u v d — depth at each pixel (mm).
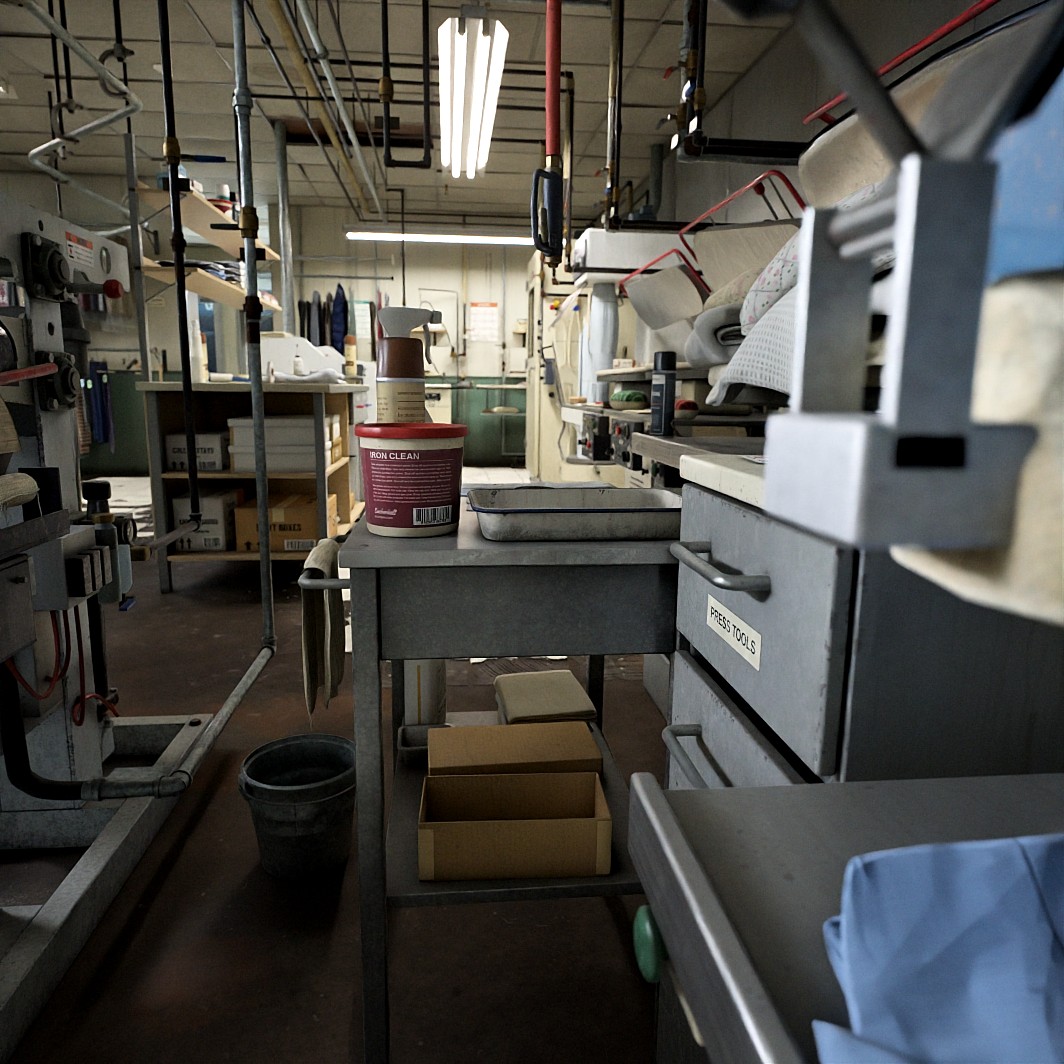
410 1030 1105
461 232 7674
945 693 533
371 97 5259
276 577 3719
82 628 1529
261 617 3058
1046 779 492
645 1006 1152
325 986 1184
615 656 2675
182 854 1511
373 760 892
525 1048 1077
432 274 8670
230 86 5083
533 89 4470
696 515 791
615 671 2533
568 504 1051
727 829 432
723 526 713
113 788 1347
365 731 885
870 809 454
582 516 888
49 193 7258
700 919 342
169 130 1787
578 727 1222
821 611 527
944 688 533
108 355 7557
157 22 4162
